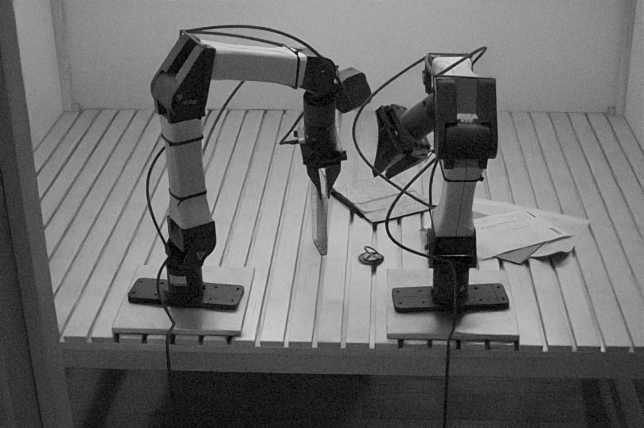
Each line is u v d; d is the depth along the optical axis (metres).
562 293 1.935
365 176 2.403
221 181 2.391
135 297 1.901
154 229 2.185
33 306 0.785
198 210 1.835
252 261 2.058
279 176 2.410
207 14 2.686
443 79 1.636
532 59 2.688
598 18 2.632
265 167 2.456
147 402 2.871
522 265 2.027
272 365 1.842
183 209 1.822
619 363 1.801
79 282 1.994
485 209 2.244
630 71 2.649
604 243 2.101
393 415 2.805
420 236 2.140
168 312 1.813
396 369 1.831
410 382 2.936
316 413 2.818
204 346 1.821
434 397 2.872
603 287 1.948
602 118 2.702
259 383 2.943
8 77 0.715
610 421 2.761
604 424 2.751
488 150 1.627
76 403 2.869
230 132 2.651
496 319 1.836
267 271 2.022
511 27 2.655
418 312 1.860
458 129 1.623
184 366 1.854
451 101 1.627
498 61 2.696
